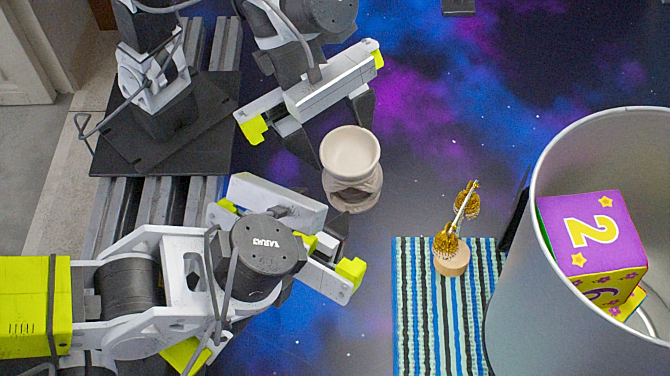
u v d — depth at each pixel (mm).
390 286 896
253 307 523
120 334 484
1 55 2048
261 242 509
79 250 1914
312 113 613
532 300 638
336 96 619
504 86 1102
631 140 703
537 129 1048
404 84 1108
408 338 851
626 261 673
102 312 496
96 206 930
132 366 781
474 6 1198
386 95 1094
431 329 858
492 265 909
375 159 686
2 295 472
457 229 839
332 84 607
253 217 521
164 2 805
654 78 1107
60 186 2045
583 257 675
